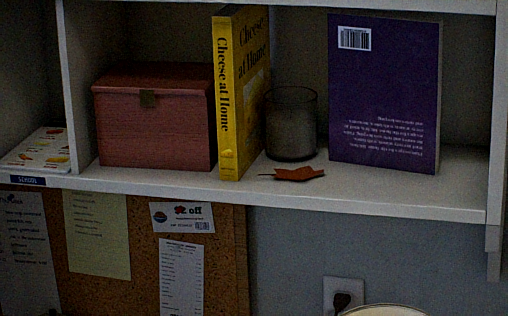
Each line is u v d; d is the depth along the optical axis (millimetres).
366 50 1405
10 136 1556
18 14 1546
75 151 1453
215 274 1730
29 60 1597
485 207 1337
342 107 1452
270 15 1537
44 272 1817
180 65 1517
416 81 1392
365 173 1448
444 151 1517
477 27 1467
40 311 1855
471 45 1480
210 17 1561
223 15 1345
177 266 1741
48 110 1679
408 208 1352
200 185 1423
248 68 1431
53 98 1683
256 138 1497
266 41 1503
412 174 1441
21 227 1791
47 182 1473
